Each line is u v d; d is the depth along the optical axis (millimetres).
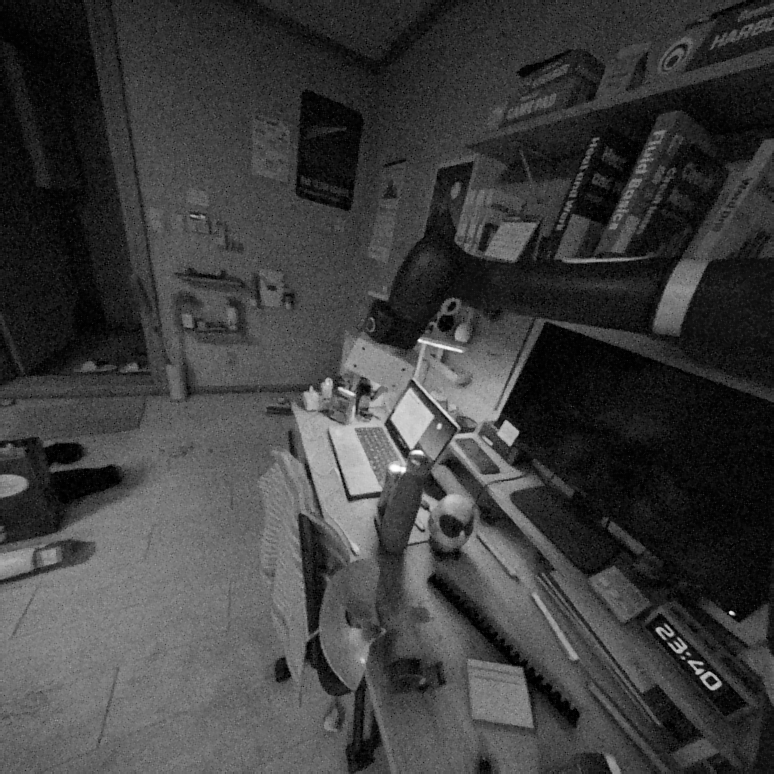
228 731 873
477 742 441
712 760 464
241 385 2487
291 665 662
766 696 205
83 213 2769
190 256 1934
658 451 544
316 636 514
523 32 925
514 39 955
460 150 1197
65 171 2383
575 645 583
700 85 441
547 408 728
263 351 2421
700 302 318
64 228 2768
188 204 1808
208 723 880
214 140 1717
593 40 747
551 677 529
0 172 1838
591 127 624
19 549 1083
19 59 1905
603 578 580
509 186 988
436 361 1231
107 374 2382
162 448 1790
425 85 1403
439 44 1300
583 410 657
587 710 498
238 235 1980
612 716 492
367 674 488
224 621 1103
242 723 892
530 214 774
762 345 299
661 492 538
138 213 1727
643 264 357
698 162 498
